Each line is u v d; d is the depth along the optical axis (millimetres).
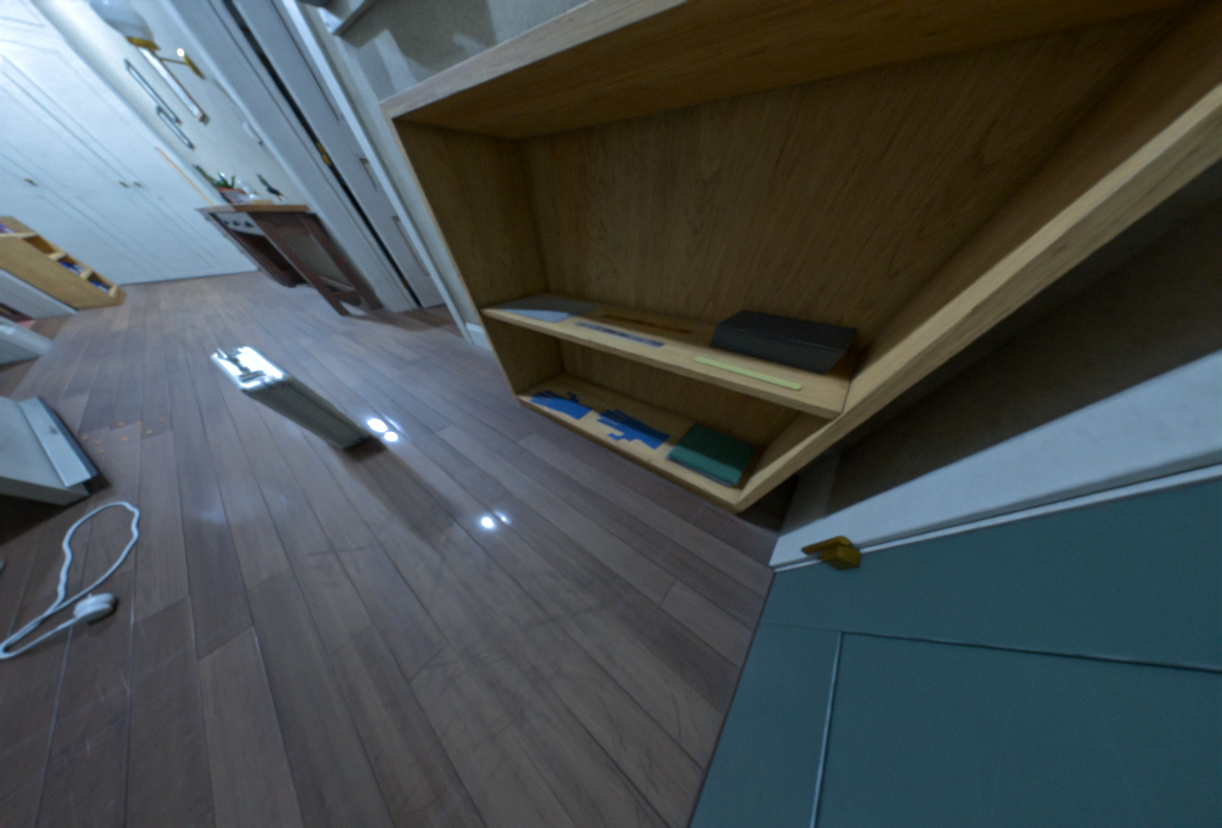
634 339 528
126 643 486
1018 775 152
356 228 1651
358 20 628
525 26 459
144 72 1703
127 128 2548
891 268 383
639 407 922
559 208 624
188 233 3050
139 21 1119
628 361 850
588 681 442
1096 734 140
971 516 257
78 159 2469
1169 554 152
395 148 848
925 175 316
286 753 386
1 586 563
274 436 932
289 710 419
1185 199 260
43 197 2447
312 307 2188
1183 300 224
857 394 330
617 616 512
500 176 581
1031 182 269
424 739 395
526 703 423
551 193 610
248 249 2519
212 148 1961
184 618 516
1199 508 153
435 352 1474
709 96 355
